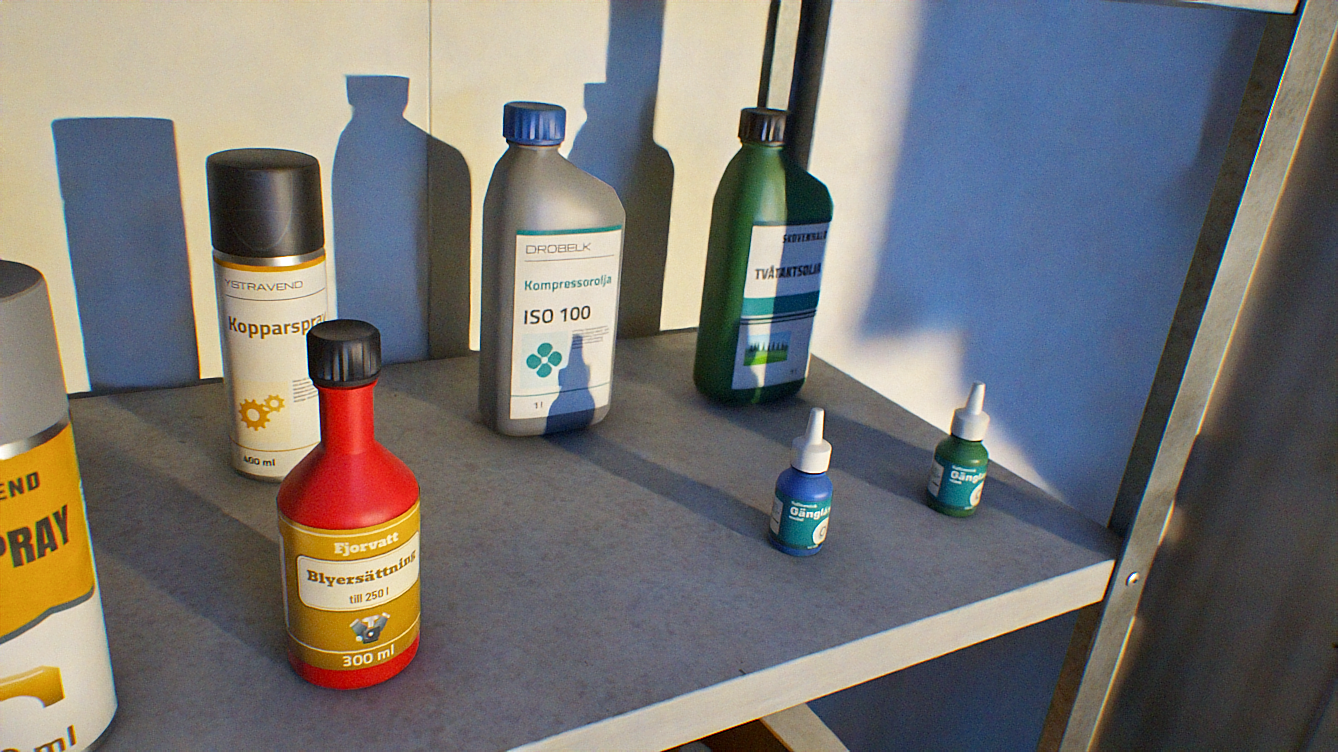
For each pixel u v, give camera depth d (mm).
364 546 414
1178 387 560
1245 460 1452
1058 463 1357
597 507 614
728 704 478
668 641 497
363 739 418
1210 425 1494
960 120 1017
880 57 935
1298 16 481
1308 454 1372
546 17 763
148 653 456
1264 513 1436
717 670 479
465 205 792
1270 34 523
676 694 461
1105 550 620
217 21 657
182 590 502
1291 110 507
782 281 739
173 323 718
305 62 693
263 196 539
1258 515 1445
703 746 824
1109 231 1211
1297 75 497
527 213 623
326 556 413
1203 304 541
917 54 956
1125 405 1383
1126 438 1418
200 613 486
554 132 618
